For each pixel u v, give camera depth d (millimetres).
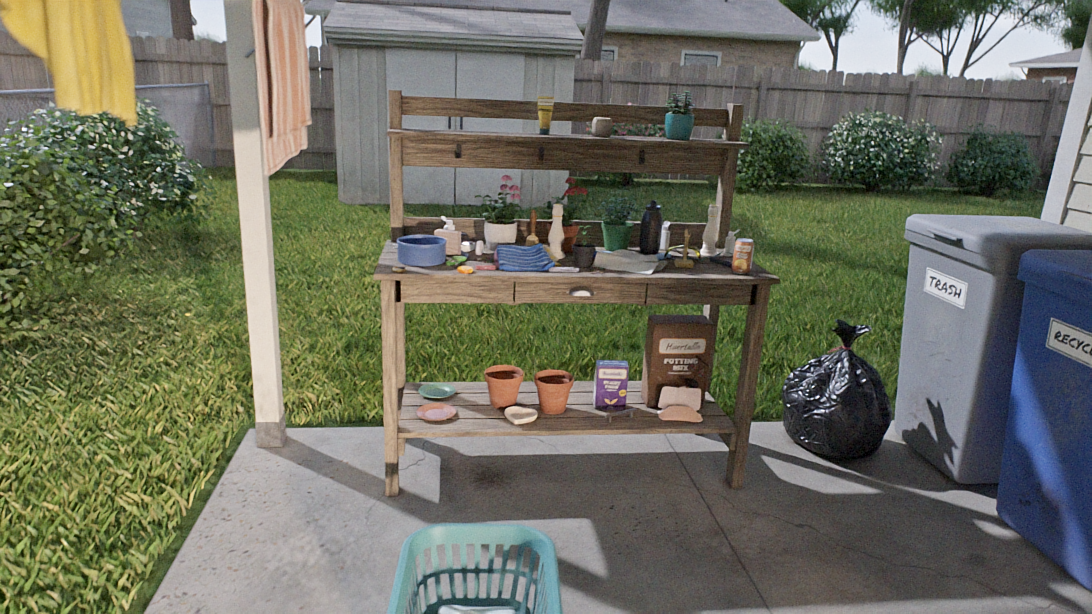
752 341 2681
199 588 2187
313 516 2563
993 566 2456
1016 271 2599
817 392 3092
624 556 2423
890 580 2362
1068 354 2336
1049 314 2402
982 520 2721
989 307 2681
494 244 2791
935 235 2918
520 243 2958
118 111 1293
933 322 3004
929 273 3007
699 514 2679
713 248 2888
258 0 1576
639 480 2890
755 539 2545
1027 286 2488
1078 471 2329
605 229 2864
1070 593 2339
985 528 2671
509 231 2778
